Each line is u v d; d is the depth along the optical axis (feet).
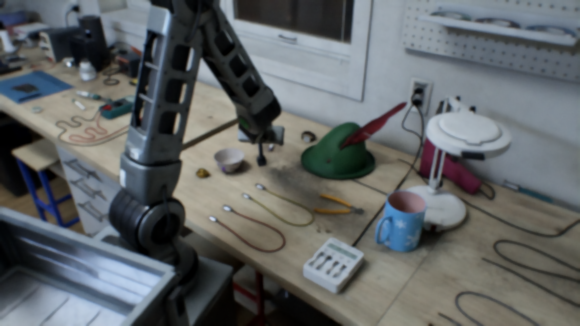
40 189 8.676
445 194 3.967
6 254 3.032
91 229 6.060
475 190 4.045
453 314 2.941
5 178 8.264
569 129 3.671
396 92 4.573
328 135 4.478
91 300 2.851
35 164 6.177
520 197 4.083
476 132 2.606
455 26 3.486
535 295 3.082
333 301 3.034
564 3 3.260
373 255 3.423
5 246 3.010
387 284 3.168
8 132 8.606
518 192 4.155
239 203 4.002
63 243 2.723
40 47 7.842
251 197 4.082
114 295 2.800
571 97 3.561
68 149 4.997
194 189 4.194
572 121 3.631
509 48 3.630
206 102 5.964
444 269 3.295
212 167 4.534
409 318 2.913
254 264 3.414
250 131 3.288
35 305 2.828
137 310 2.170
